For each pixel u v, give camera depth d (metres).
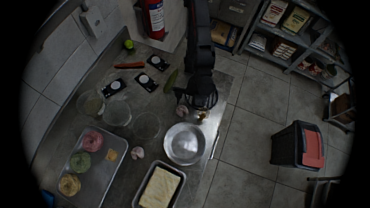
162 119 0.719
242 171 1.486
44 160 0.569
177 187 0.609
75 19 0.509
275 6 1.346
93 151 0.616
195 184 0.624
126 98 0.746
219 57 2.006
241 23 1.551
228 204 1.363
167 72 0.820
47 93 0.518
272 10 1.392
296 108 1.803
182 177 0.615
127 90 0.763
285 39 1.714
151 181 0.579
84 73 0.674
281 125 1.702
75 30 0.532
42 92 0.495
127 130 0.688
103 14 0.632
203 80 0.488
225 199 1.379
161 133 0.694
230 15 1.520
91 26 0.553
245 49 1.923
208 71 0.503
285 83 1.933
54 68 0.510
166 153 0.623
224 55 2.025
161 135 0.691
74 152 0.624
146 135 0.686
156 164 0.630
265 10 1.452
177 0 1.352
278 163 1.365
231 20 1.567
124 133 0.682
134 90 0.766
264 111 1.753
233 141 1.595
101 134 0.655
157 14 0.848
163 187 0.574
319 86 1.972
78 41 0.569
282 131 1.432
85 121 0.688
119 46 0.815
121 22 0.773
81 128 0.674
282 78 1.960
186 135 0.697
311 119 1.762
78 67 0.626
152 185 0.573
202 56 0.472
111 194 0.583
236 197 1.390
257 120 1.704
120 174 0.616
